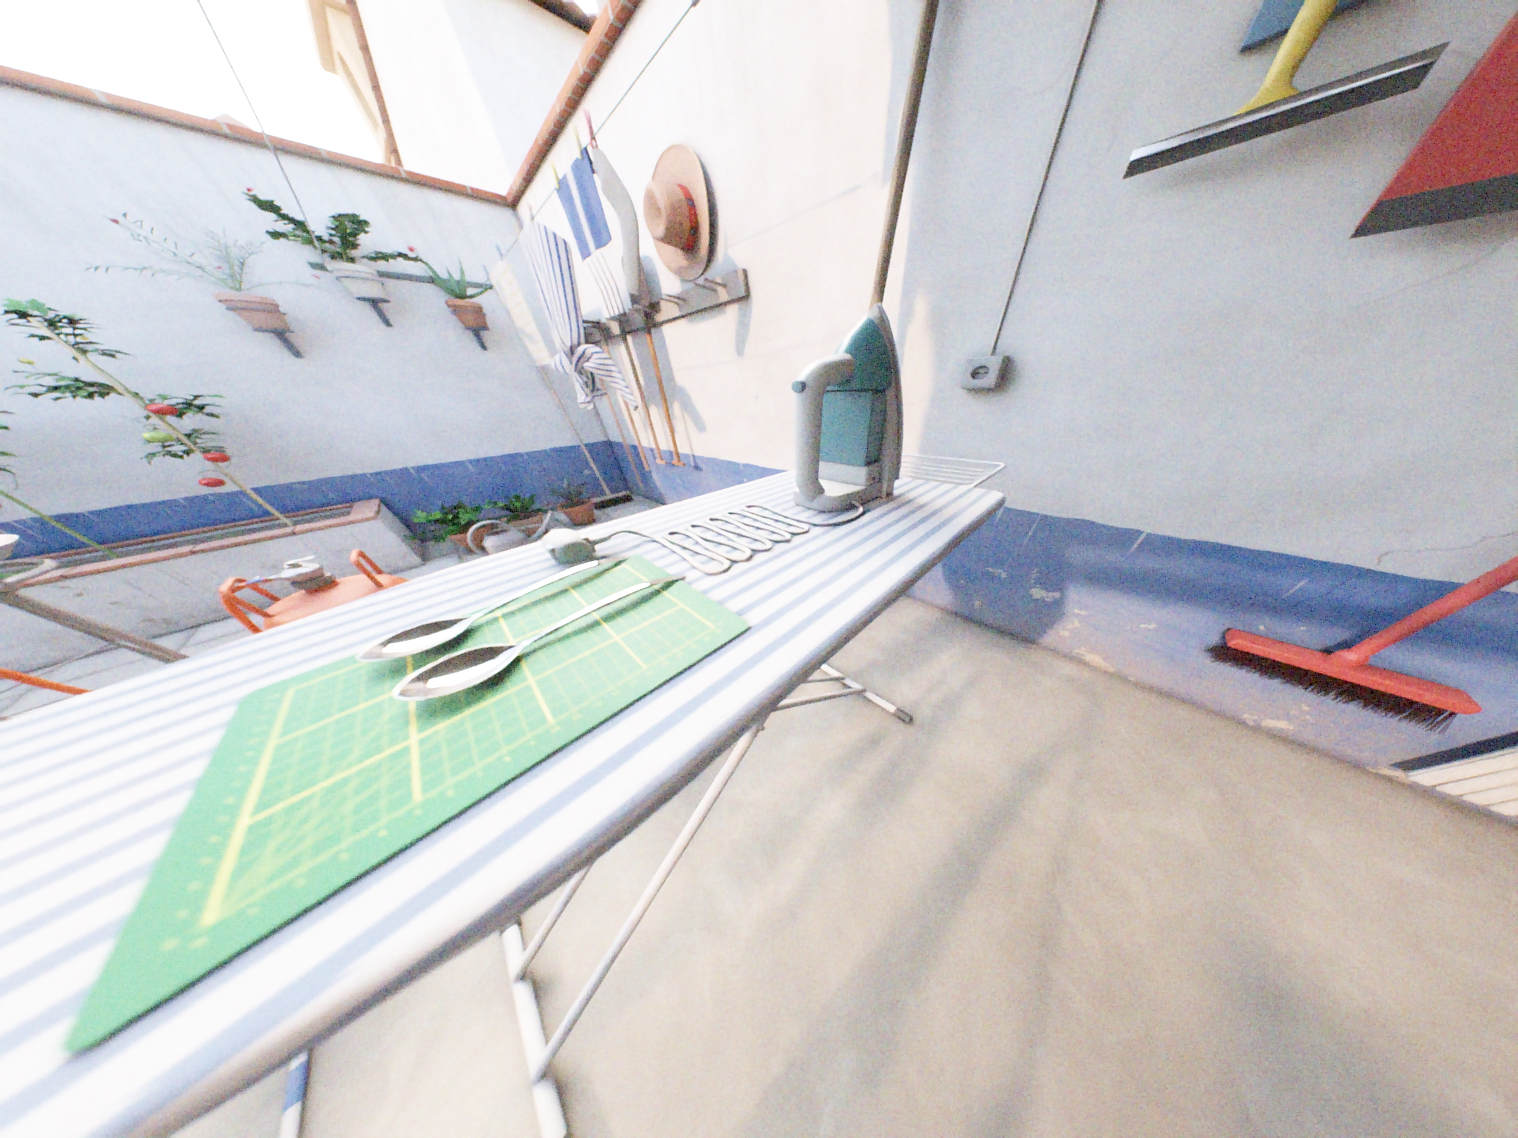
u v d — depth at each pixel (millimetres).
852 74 708
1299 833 645
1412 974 493
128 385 1349
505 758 148
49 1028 89
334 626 247
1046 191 619
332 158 1427
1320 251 485
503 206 1826
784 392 1270
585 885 623
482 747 154
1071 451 792
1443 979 488
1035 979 504
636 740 156
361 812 131
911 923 561
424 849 121
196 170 1272
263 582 813
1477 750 624
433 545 2133
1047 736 838
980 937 544
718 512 435
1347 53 413
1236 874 597
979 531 1044
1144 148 501
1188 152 481
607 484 2856
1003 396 824
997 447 891
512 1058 463
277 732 166
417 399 1904
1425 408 493
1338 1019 462
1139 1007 478
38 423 1266
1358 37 405
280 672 206
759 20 762
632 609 246
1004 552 1026
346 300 1612
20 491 1294
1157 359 635
